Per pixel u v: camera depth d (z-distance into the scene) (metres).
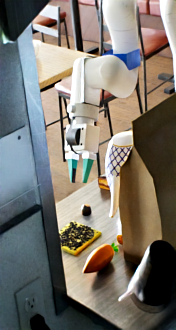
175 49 1.892
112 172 1.757
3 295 1.441
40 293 1.506
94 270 1.604
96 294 1.563
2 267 1.424
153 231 1.561
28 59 1.359
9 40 1.319
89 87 1.760
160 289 1.442
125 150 1.734
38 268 1.495
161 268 1.408
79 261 1.682
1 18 1.296
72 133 1.755
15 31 1.299
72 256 1.704
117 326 1.463
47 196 1.466
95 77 1.739
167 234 1.560
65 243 1.741
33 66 1.371
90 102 1.759
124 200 1.594
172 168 1.552
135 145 1.515
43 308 1.521
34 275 1.491
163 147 1.557
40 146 1.425
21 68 1.353
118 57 1.763
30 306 1.490
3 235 1.407
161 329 1.435
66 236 1.767
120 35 1.815
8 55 1.329
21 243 1.447
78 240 1.746
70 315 1.595
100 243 1.736
